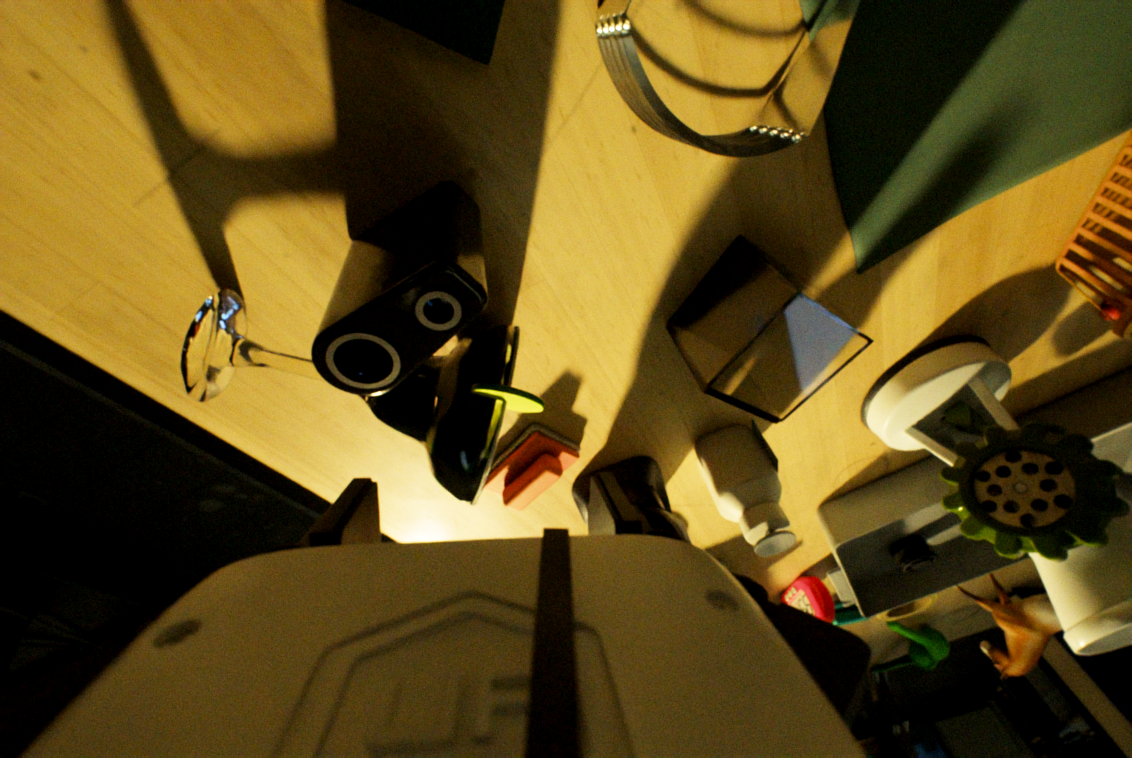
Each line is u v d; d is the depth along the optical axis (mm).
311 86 225
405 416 273
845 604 668
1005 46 262
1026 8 251
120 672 61
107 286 270
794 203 305
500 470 410
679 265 322
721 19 234
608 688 60
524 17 221
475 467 255
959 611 960
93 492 1502
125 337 292
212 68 215
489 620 71
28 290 264
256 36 210
